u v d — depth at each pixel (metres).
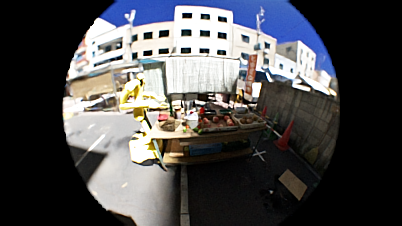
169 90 2.953
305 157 1.186
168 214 0.663
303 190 0.652
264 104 2.727
